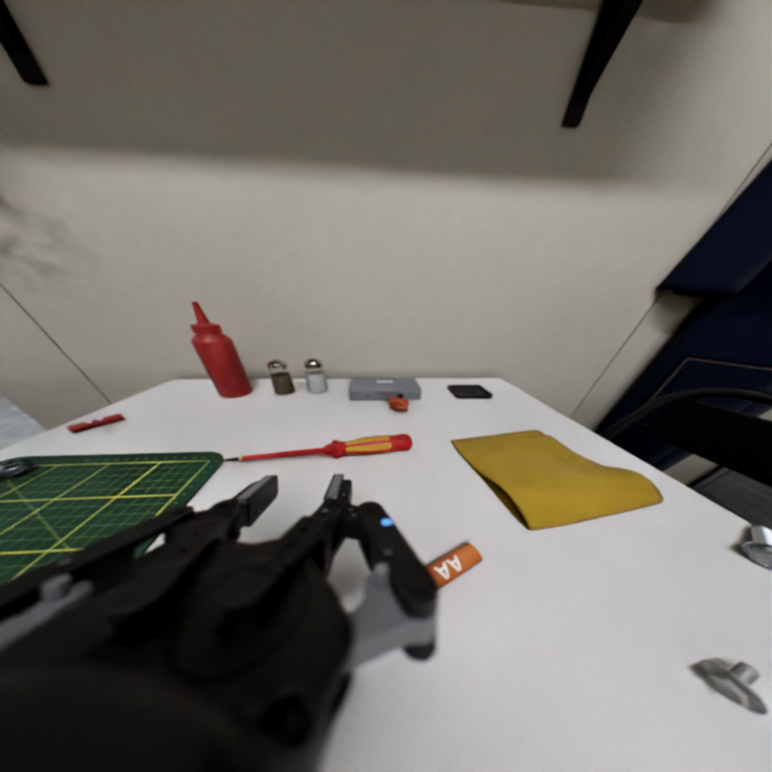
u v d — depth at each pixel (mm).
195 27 246
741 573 154
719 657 116
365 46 260
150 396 406
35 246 352
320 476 230
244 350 478
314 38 255
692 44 273
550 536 175
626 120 308
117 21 241
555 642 120
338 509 110
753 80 293
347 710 99
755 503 798
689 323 483
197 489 209
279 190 330
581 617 130
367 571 150
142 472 228
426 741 93
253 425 320
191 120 285
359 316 449
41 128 282
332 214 350
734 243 376
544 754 90
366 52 262
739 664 109
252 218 347
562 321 482
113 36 246
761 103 306
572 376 575
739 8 260
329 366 514
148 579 62
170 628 56
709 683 108
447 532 177
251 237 361
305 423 328
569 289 442
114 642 53
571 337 507
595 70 270
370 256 387
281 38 253
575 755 90
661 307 476
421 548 165
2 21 231
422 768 87
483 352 516
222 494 207
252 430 308
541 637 122
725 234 380
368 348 493
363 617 63
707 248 395
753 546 161
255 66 264
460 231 373
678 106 303
